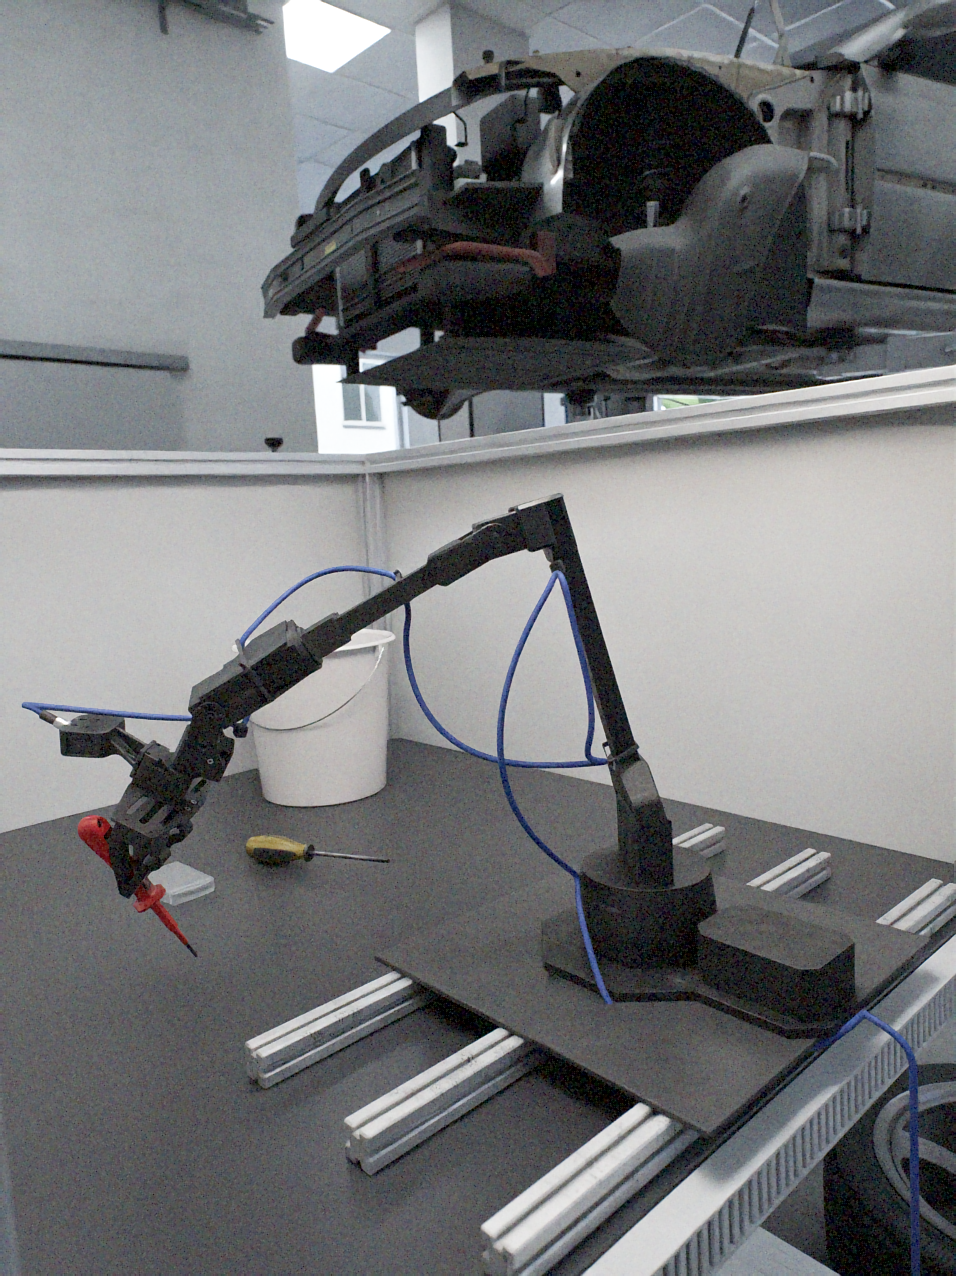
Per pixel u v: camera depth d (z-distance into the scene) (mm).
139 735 1605
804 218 2658
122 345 4230
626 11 5015
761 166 2384
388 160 6856
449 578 805
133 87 4209
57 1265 592
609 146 2700
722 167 2373
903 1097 1700
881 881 1101
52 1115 742
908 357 2881
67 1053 829
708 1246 608
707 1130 627
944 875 1111
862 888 1084
